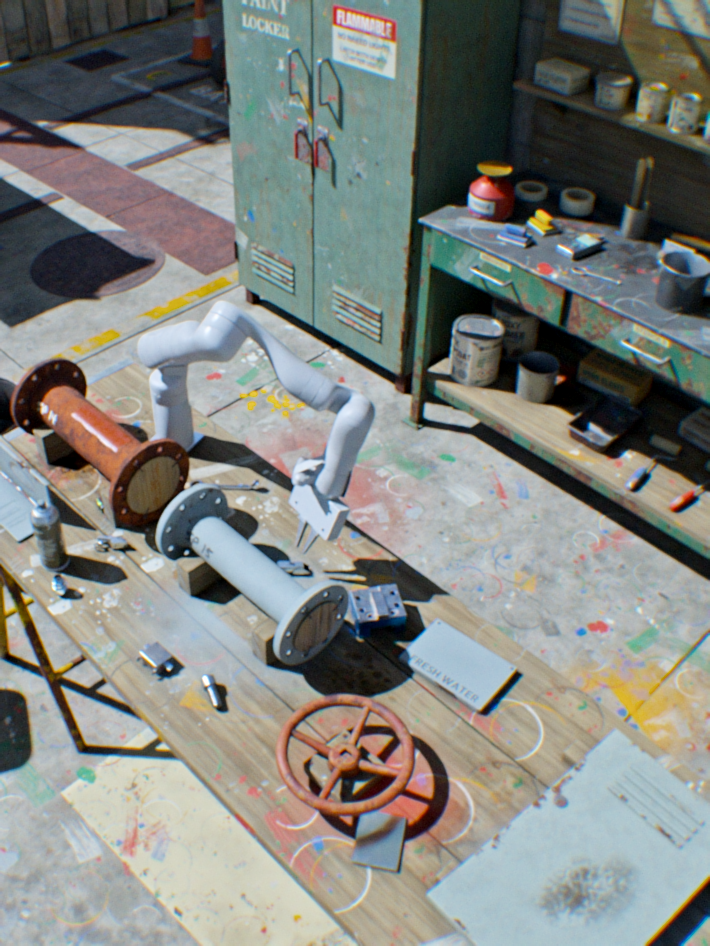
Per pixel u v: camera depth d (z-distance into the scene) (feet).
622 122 9.450
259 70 11.875
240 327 6.268
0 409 10.438
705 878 4.934
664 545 10.438
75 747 8.842
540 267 9.612
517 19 10.532
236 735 6.054
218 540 6.695
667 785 5.394
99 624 6.805
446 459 11.716
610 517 10.821
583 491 11.173
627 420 10.789
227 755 5.945
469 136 10.986
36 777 8.667
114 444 7.393
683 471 10.251
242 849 8.038
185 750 5.988
